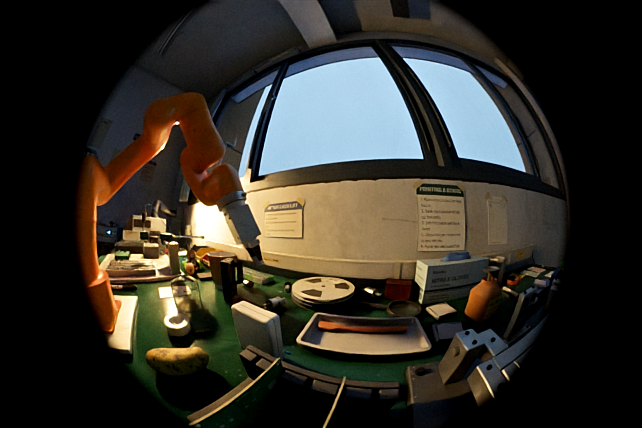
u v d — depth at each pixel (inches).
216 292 12.09
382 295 14.49
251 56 35.07
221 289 13.14
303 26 17.92
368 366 4.72
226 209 10.70
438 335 5.34
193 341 4.18
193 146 7.69
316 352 6.23
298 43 32.30
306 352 6.19
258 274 19.05
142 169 30.67
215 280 12.98
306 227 21.62
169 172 48.77
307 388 2.51
